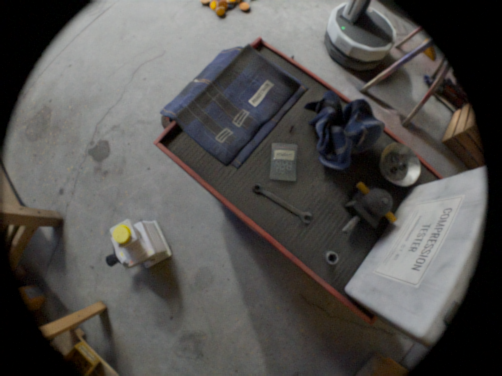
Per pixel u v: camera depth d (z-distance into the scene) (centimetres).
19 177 147.6
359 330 126.3
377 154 56.1
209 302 131.4
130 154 147.8
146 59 160.4
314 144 56.8
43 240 139.3
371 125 45.4
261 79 57.5
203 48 160.6
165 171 145.2
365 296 41.2
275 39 160.7
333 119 50.6
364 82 153.4
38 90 160.5
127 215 141.0
